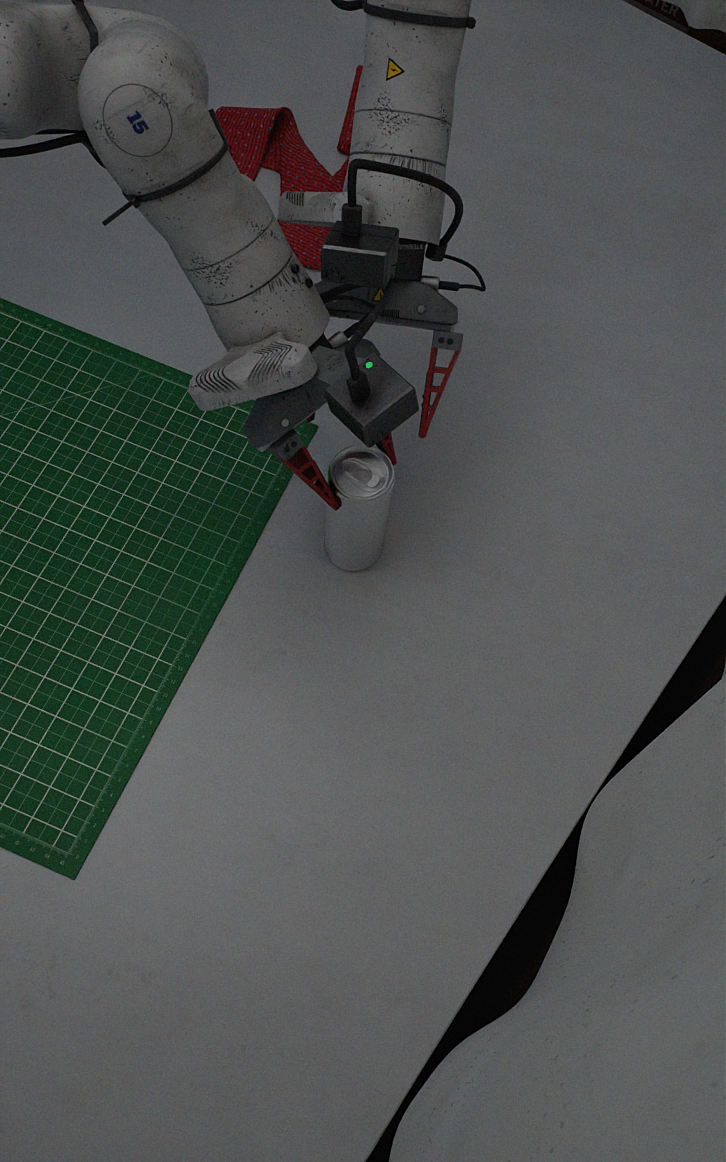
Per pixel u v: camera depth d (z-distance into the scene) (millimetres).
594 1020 410
